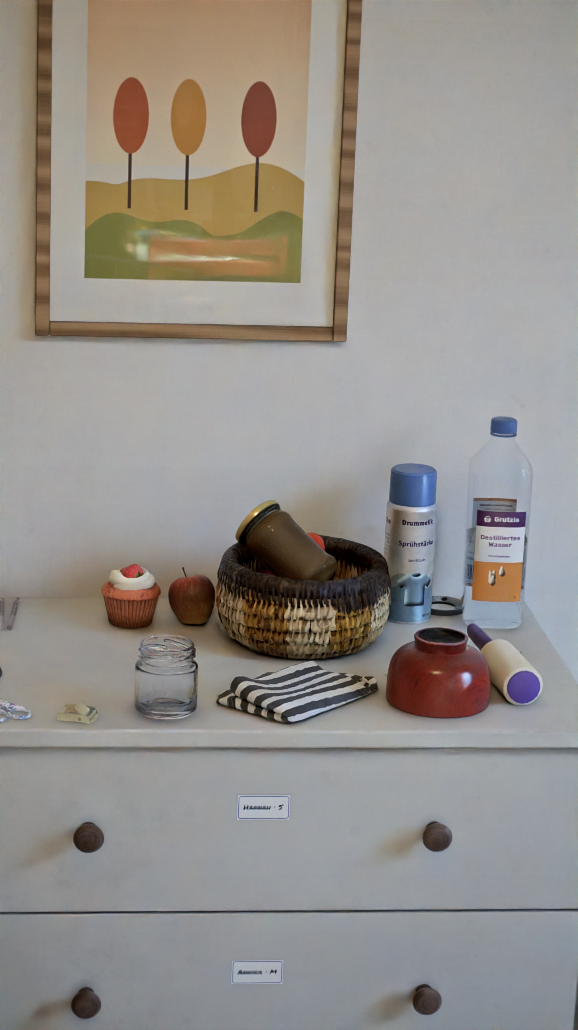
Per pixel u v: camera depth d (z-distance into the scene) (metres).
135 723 2.458
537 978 2.583
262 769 2.478
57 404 2.834
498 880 2.543
